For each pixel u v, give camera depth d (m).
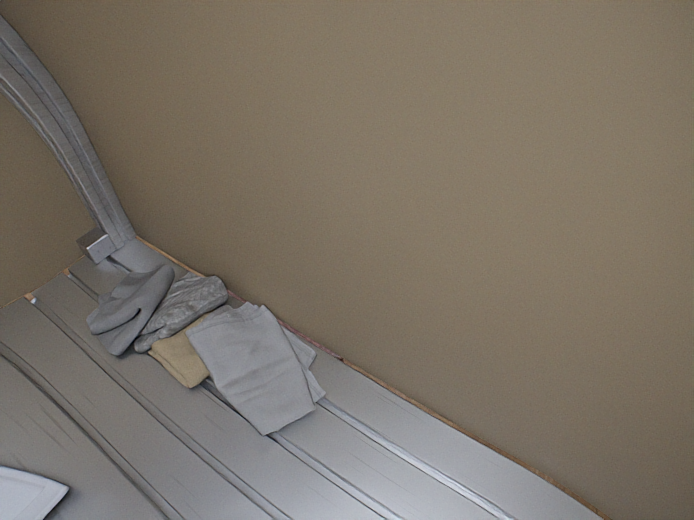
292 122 0.255
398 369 0.390
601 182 0.167
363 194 0.259
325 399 0.417
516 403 0.311
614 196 0.167
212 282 0.498
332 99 0.224
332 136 0.242
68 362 0.445
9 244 0.480
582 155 0.164
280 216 0.335
